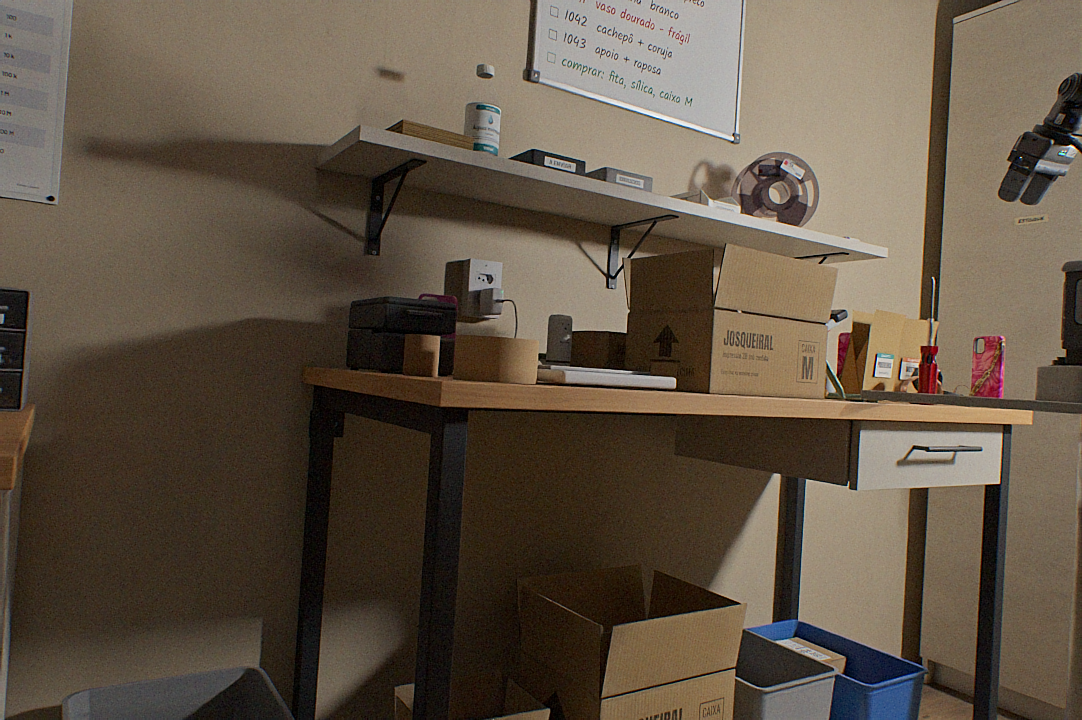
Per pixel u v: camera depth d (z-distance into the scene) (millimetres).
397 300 1193
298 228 1382
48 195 1172
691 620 1361
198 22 1286
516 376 1005
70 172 1191
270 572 1367
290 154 1372
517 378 1006
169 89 1264
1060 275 2098
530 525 1661
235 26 1317
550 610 1400
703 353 1180
